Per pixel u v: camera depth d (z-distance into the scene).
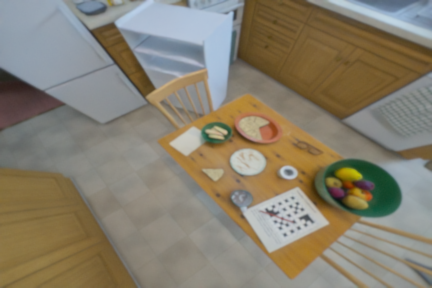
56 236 0.869
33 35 0.826
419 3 0.951
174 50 1.017
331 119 1.653
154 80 1.309
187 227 1.241
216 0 1.215
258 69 1.958
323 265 1.125
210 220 1.260
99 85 1.254
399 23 0.870
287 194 0.636
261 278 1.099
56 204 1.025
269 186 0.654
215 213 1.281
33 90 1.892
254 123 0.739
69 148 1.553
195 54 0.997
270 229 0.584
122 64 1.266
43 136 1.616
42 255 0.754
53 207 0.992
